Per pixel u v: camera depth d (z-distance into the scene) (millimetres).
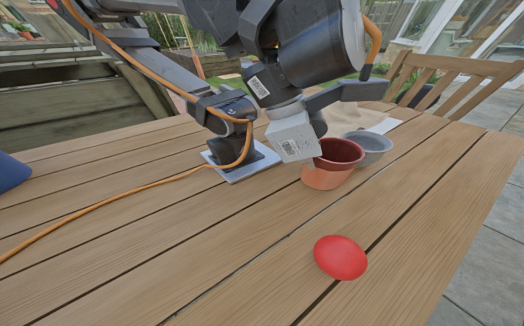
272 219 258
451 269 204
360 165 313
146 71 214
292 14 115
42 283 197
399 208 271
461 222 251
